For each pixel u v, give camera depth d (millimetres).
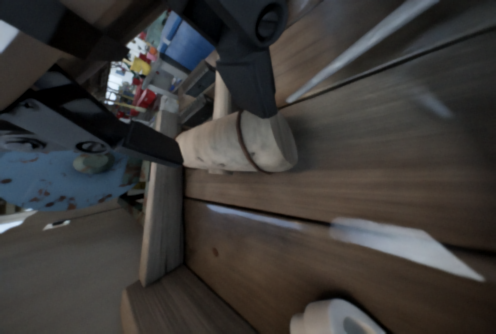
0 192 267
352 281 85
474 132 69
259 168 91
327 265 95
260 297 121
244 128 87
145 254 184
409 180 79
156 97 3907
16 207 2491
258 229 137
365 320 73
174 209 235
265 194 141
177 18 930
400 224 78
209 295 151
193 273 186
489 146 65
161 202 225
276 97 161
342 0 133
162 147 68
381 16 107
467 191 66
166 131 302
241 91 58
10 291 246
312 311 79
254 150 82
